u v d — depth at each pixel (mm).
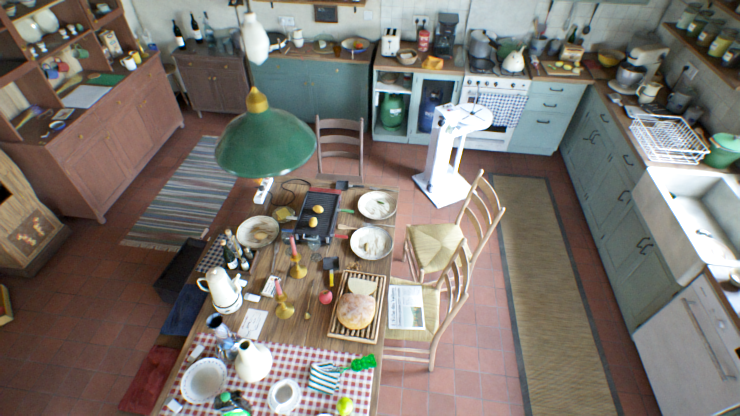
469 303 2791
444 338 2601
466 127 3264
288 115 1270
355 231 2296
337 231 2295
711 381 1877
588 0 3146
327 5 3739
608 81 3318
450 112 3080
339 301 1849
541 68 3483
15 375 2408
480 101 3547
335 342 1807
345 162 3929
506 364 2479
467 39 3777
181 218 3356
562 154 4031
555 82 3417
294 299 1967
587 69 3484
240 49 3978
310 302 1956
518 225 3327
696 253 2011
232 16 3965
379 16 3769
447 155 3429
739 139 2404
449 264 2162
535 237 3232
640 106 2966
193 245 2885
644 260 2493
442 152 3370
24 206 2803
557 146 3890
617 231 2822
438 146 3291
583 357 2511
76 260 3036
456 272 2075
